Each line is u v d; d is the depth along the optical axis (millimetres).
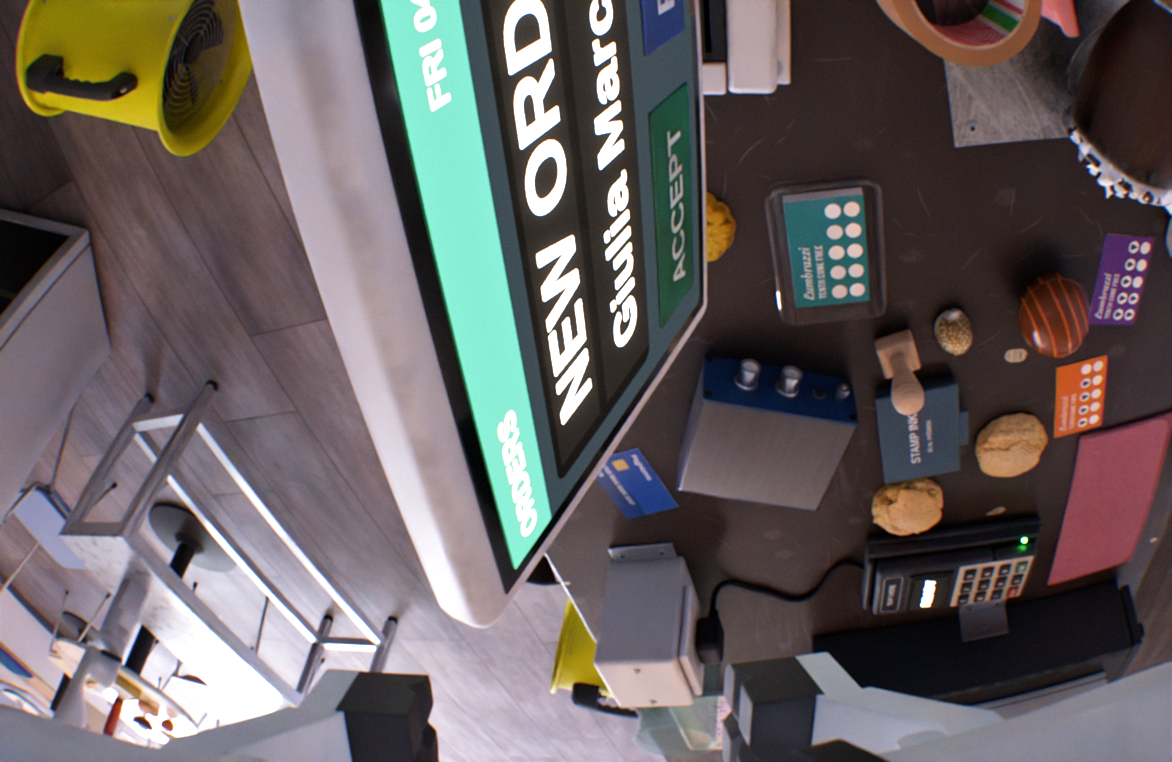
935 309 542
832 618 823
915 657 775
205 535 2646
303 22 117
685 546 767
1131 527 660
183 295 1899
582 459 259
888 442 616
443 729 3530
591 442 262
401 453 186
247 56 1341
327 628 2860
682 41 248
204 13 1179
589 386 249
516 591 243
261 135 1555
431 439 182
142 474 2507
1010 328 540
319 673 3340
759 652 889
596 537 778
